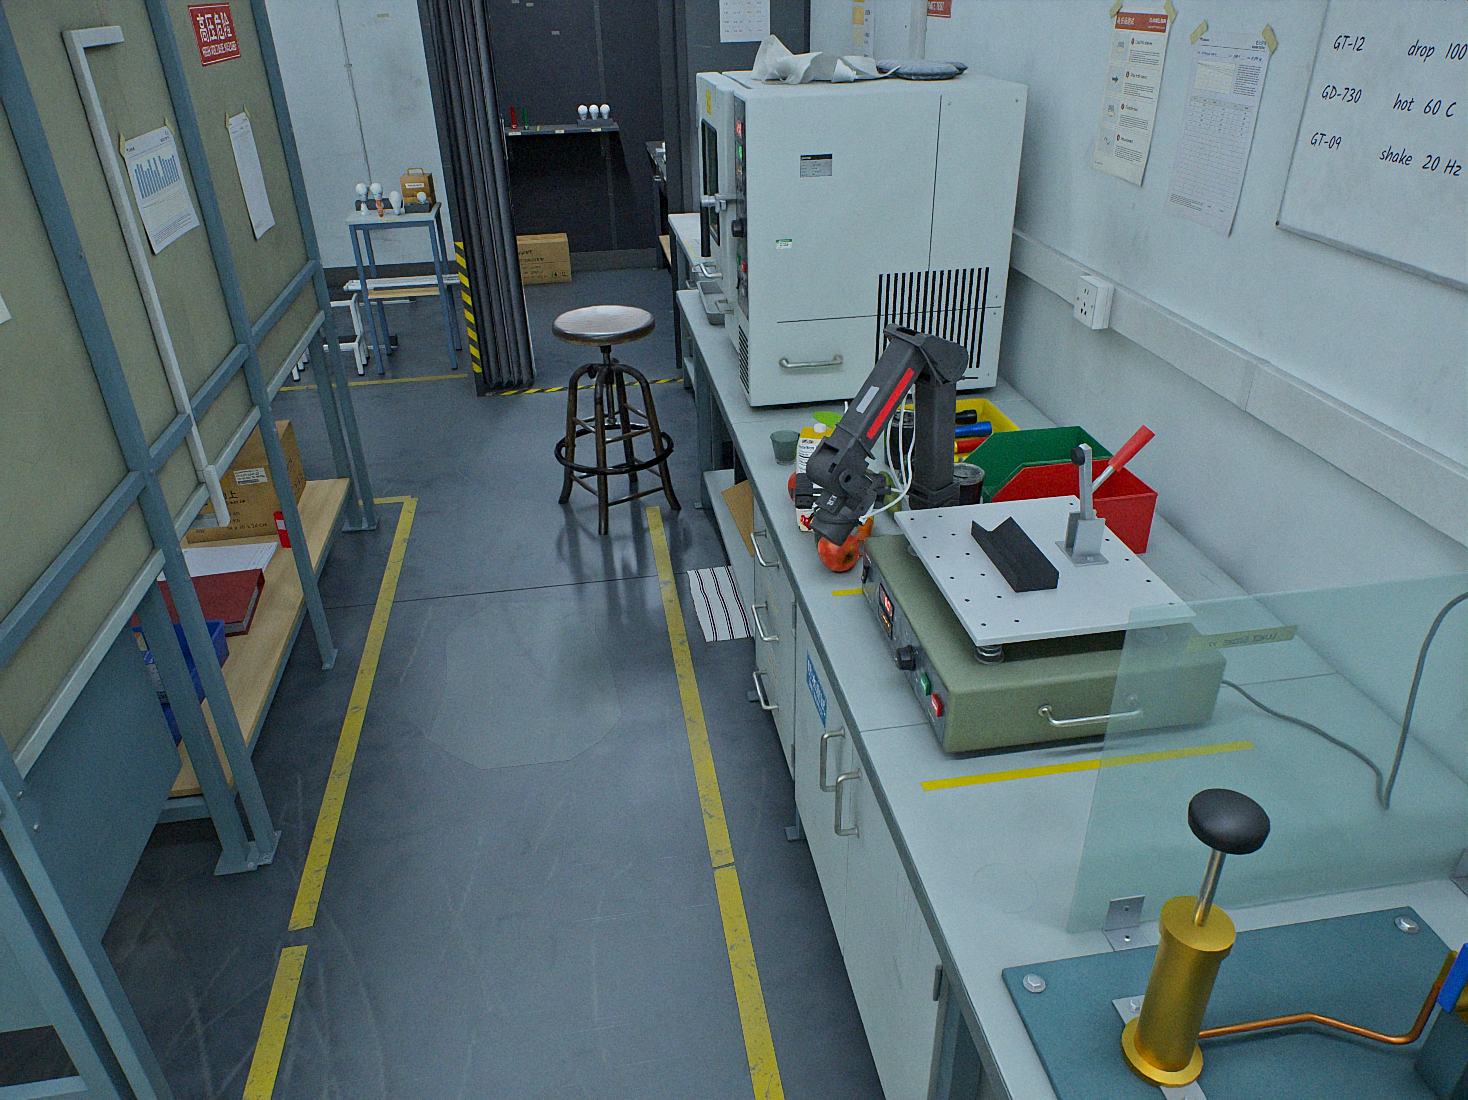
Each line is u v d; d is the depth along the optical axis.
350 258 6.642
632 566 3.424
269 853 2.320
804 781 2.113
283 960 2.070
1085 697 1.332
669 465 4.124
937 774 1.338
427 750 2.628
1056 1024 1.005
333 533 3.340
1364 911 1.130
